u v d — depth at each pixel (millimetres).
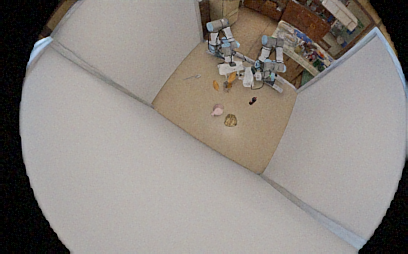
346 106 337
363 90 221
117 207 51
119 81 592
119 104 325
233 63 758
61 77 87
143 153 169
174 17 645
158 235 52
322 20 1235
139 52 610
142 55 651
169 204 98
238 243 76
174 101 1065
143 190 93
